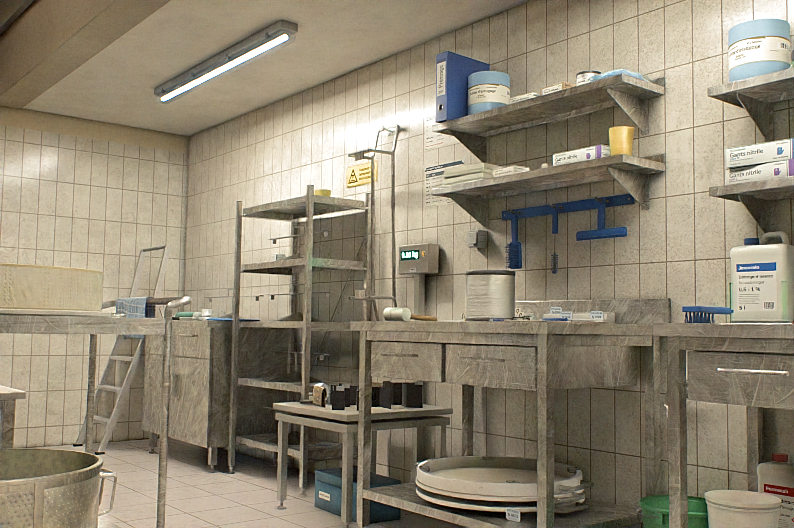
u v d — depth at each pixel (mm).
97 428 6071
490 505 2990
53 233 5944
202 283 6285
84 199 6094
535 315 3627
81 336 6032
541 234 3660
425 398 4201
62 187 6000
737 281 2750
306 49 4513
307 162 5216
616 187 3360
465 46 4124
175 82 5040
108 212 6200
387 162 4567
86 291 2529
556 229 3514
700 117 3083
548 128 3664
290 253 5234
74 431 5968
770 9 2895
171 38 4374
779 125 2845
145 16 4041
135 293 6192
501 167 3724
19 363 5759
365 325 3459
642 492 3181
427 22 4088
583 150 3237
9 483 2282
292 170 5353
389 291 4485
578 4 3573
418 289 4202
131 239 6300
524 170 3548
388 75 4607
